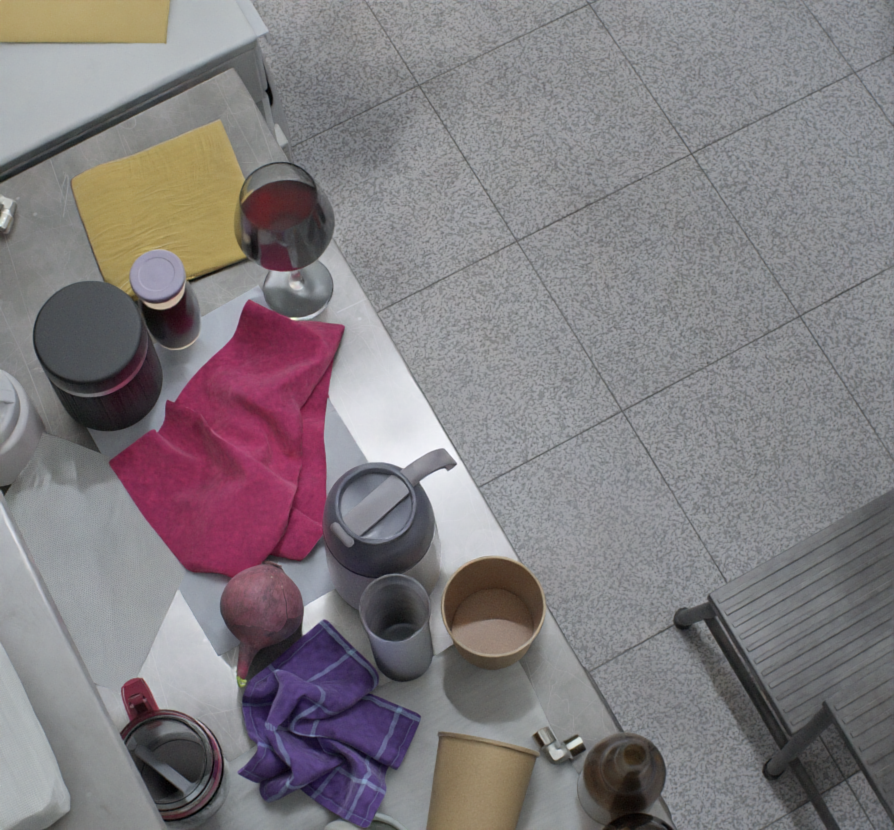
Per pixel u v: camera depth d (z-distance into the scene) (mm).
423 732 1649
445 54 2863
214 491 1708
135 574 1704
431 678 1665
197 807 1552
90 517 1723
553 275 2732
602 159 2795
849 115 2811
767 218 2755
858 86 2828
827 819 2330
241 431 1732
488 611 1676
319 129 2824
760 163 2786
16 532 1138
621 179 2782
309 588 1696
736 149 2795
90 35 1908
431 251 2750
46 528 1721
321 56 2868
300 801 1631
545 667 1666
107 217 1820
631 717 2510
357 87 2847
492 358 2691
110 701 1666
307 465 1733
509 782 1558
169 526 1716
